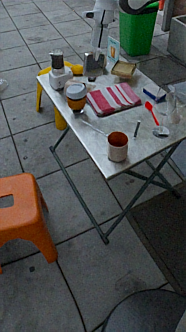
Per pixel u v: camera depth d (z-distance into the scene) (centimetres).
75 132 115.6
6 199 147.4
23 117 200.8
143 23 259.3
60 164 165.4
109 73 152.9
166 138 114.4
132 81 147.2
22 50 281.1
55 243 129.4
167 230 136.4
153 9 254.3
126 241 131.5
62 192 152.7
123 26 275.0
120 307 101.0
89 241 130.9
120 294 110.2
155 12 257.7
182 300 103.2
